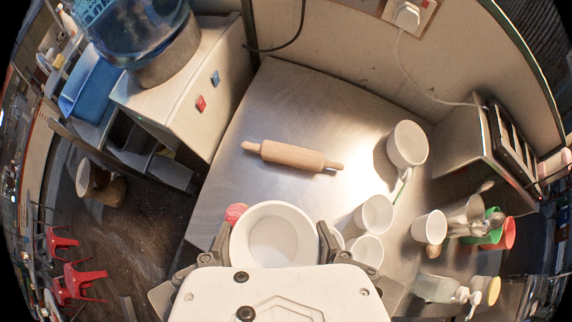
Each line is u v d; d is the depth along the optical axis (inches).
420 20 9.33
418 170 17.19
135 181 48.86
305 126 18.22
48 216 36.86
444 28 9.59
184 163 30.03
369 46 15.23
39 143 34.45
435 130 18.15
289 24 16.44
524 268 34.27
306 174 16.86
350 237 15.30
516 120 9.84
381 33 13.43
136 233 43.94
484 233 8.40
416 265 14.34
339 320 2.29
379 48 14.89
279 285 3.01
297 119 18.42
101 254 39.51
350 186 16.62
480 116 10.49
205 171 29.74
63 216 40.09
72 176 46.97
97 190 34.21
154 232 44.68
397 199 15.99
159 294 3.01
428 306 12.82
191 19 12.77
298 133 17.98
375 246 13.27
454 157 13.64
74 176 47.10
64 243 29.08
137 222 45.02
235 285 2.92
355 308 2.49
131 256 41.43
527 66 5.08
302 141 17.76
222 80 18.01
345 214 15.88
